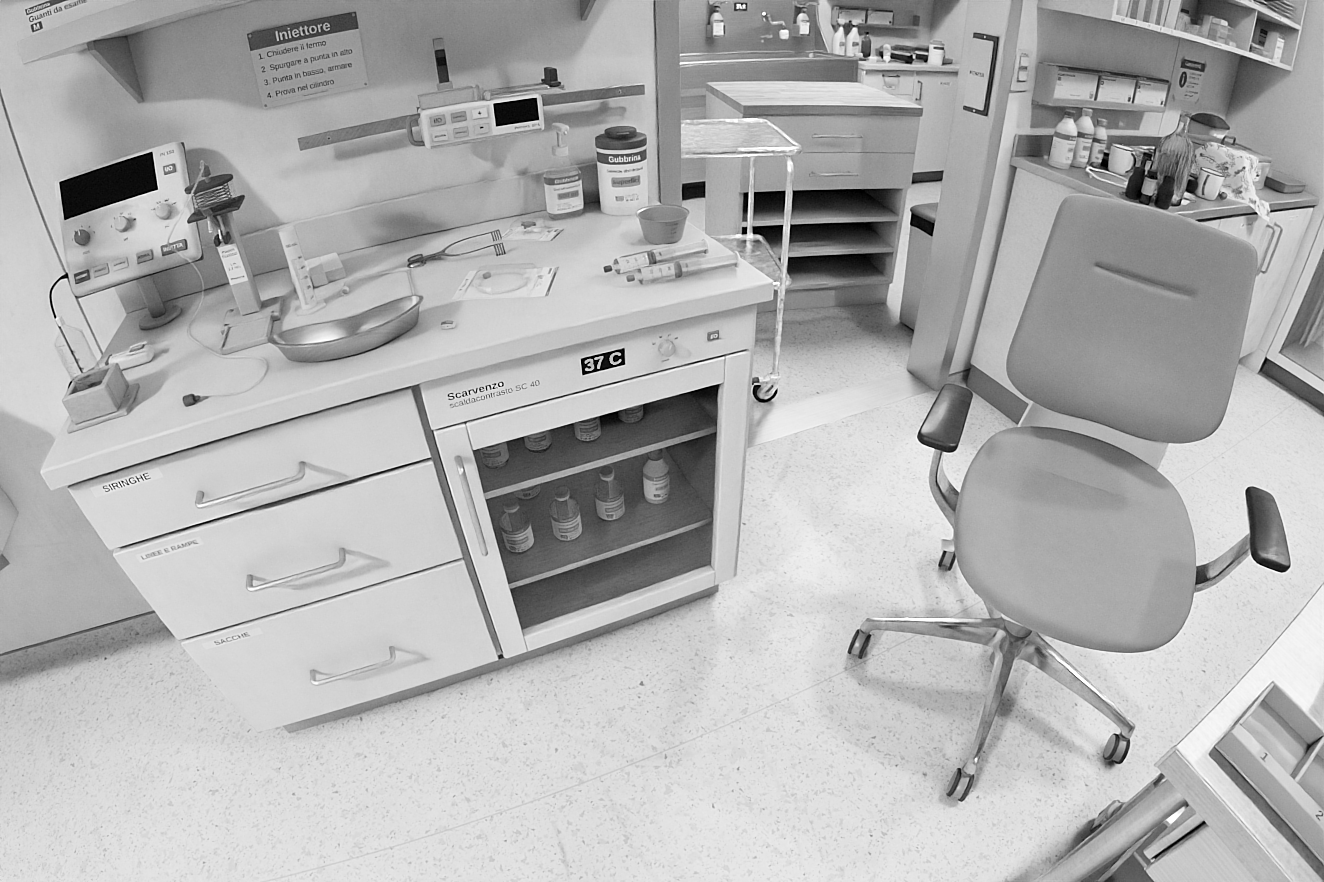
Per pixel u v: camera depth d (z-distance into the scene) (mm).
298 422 897
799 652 1537
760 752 1337
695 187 4492
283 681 1169
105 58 781
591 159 1408
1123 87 1814
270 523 968
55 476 746
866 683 1457
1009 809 1180
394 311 982
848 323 2836
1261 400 2323
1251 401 2318
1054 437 1259
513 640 1369
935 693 1421
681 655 1545
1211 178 1618
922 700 1410
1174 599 951
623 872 1140
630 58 1305
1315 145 1910
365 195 1252
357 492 1006
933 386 2403
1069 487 1175
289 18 996
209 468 872
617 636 1594
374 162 1222
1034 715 1347
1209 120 2034
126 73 871
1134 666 1414
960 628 1396
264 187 1153
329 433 929
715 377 1176
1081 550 1062
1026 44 1660
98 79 893
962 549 1087
